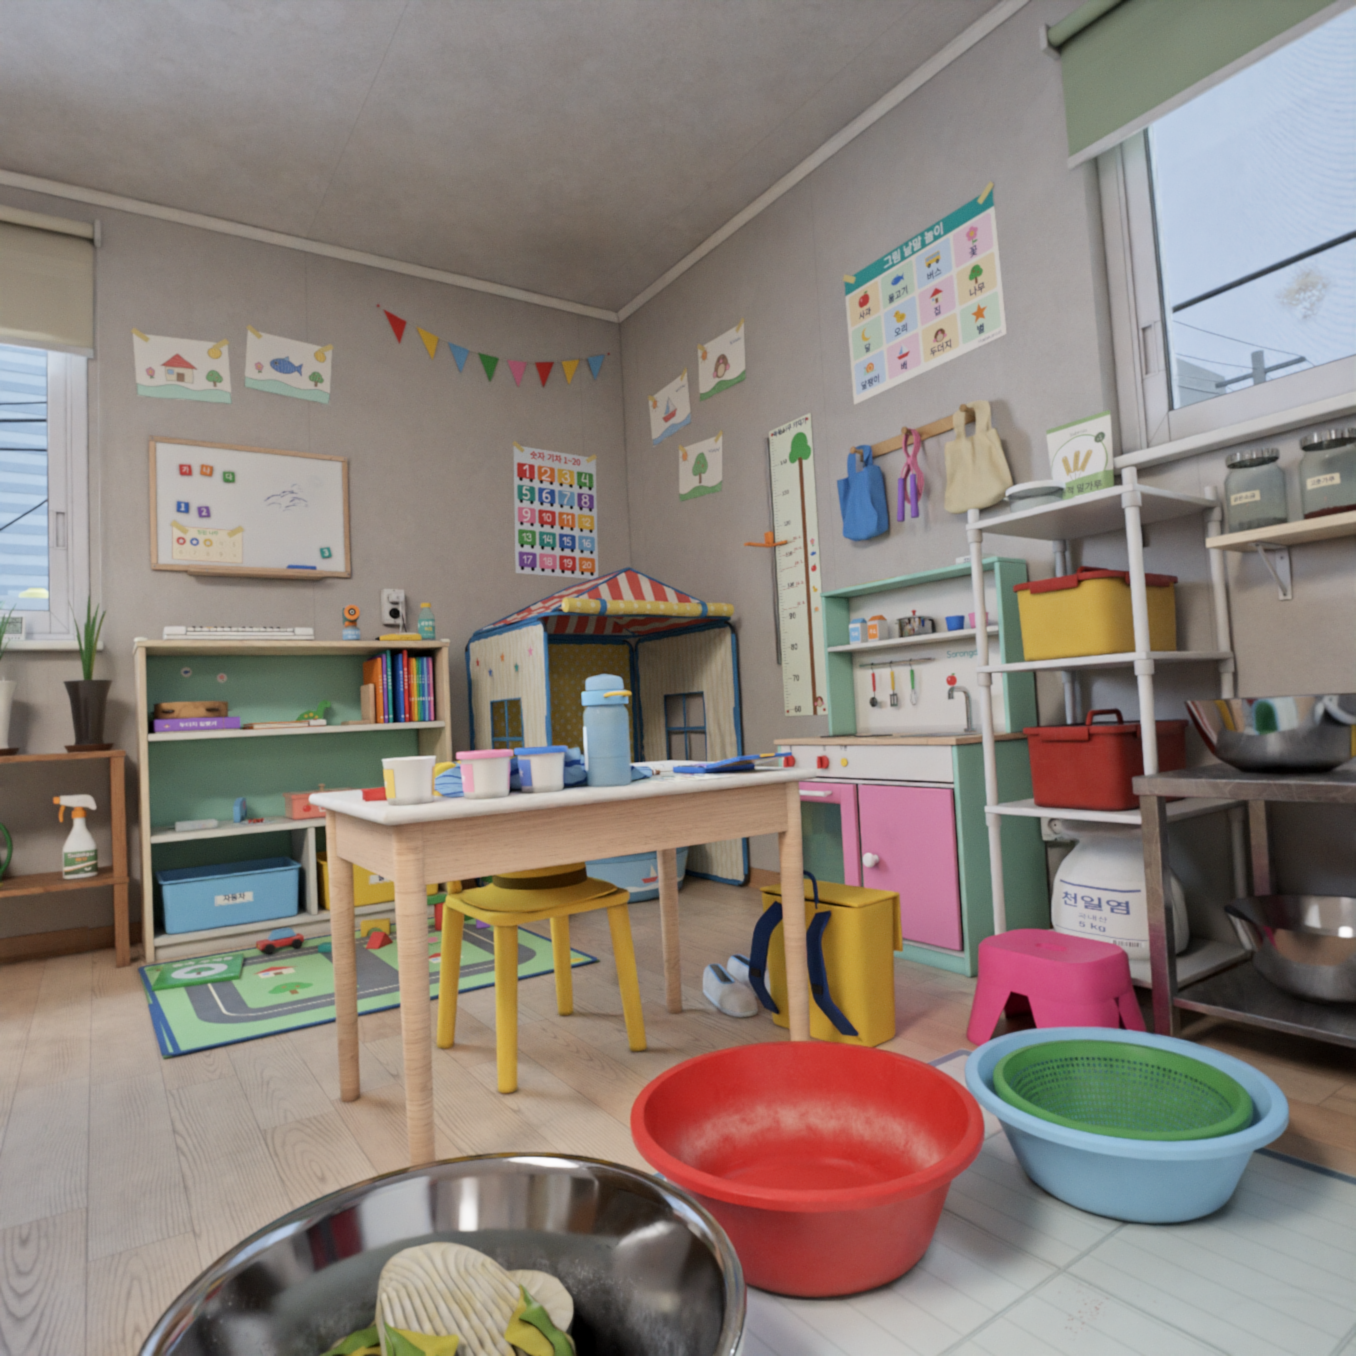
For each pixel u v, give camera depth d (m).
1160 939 1.415
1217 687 1.746
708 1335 0.669
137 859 2.609
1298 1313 0.804
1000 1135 1.184
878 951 1.543
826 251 2.651
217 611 2.774
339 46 2.133
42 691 2.505
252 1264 0.750
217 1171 1.193
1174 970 1.416
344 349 3.047
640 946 2.289
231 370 2.841
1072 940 1.533
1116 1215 0.962
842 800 2.180
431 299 3.235
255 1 1.980
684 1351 0.704
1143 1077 1.156
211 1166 1.208
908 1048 1.515
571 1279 0.832
